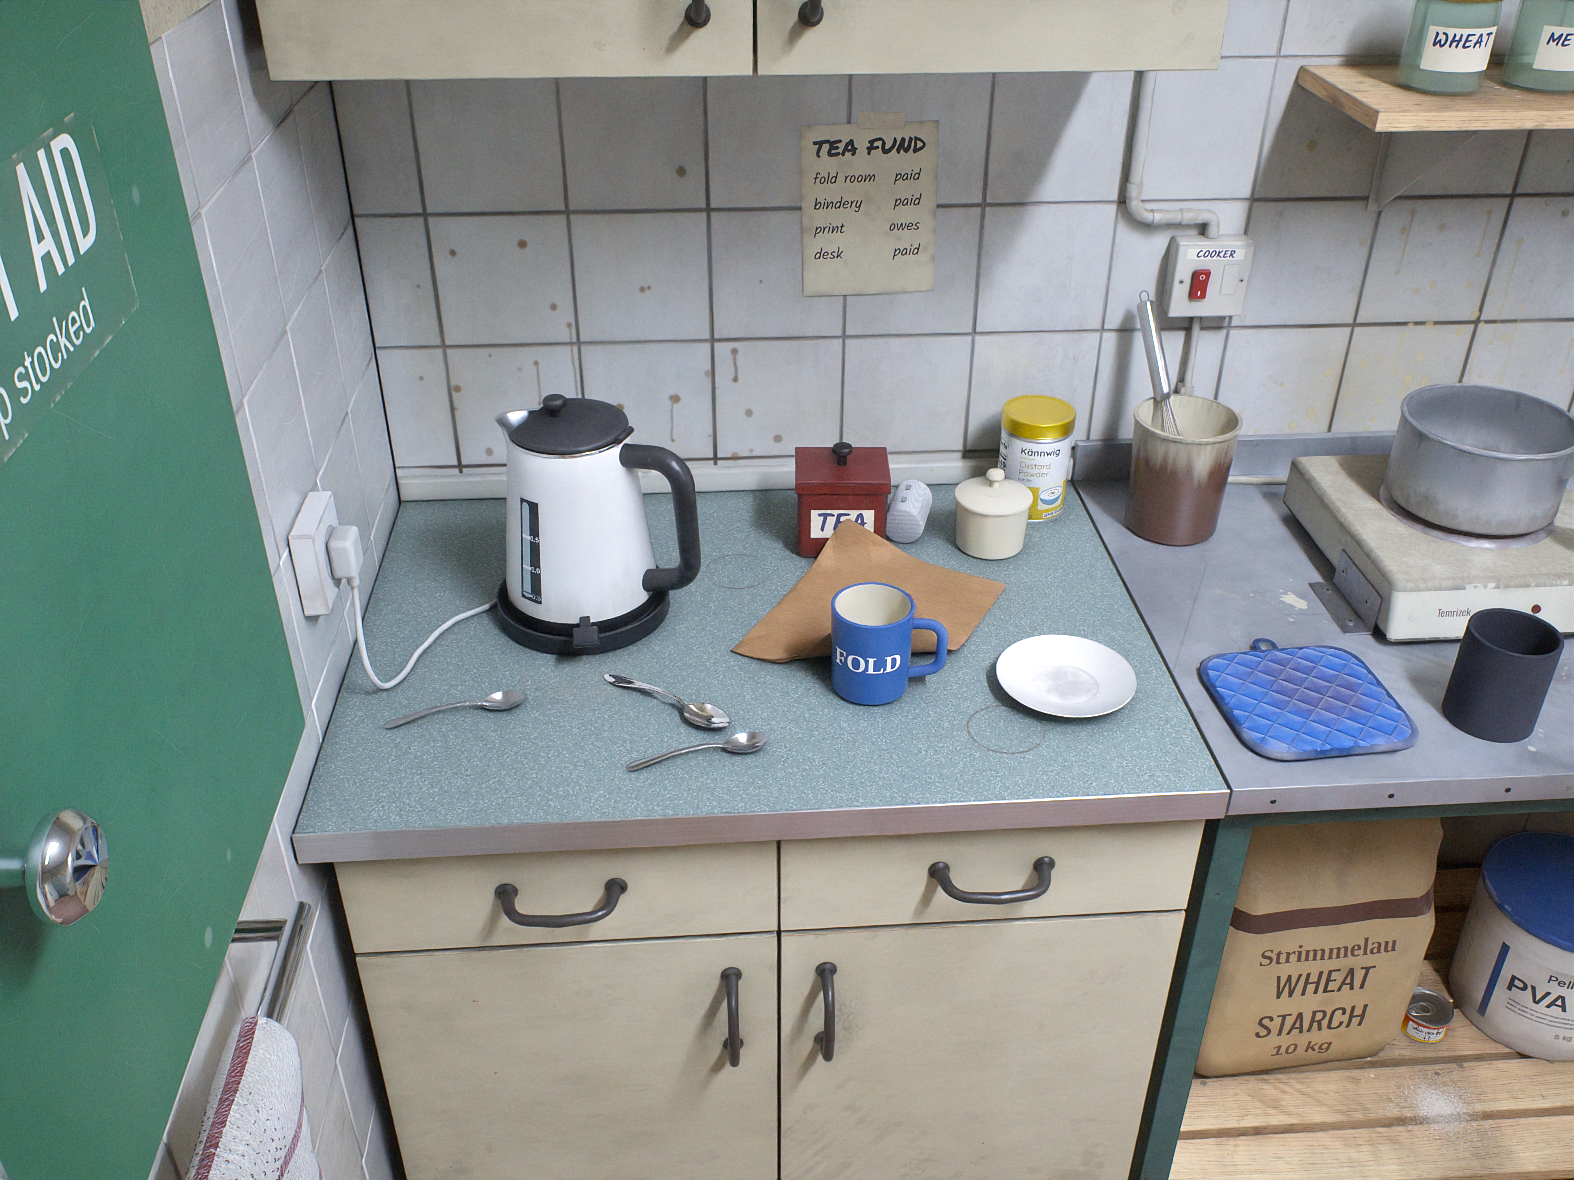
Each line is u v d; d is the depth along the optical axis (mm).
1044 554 1598
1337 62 1510
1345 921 1683
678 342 1624
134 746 517
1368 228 1614
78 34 492
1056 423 1591
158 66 967
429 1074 1415
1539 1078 1807
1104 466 1740
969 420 1707
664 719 1337
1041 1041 1462
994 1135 1541
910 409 1693
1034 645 1420
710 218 1548
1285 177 1574
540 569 1393
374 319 1580
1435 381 1728
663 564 1574
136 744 519
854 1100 1490
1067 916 1371
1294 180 1577
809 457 1579
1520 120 1356
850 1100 1489
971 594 1522
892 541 1620
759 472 1705
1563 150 1582
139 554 529
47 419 457
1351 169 1575
